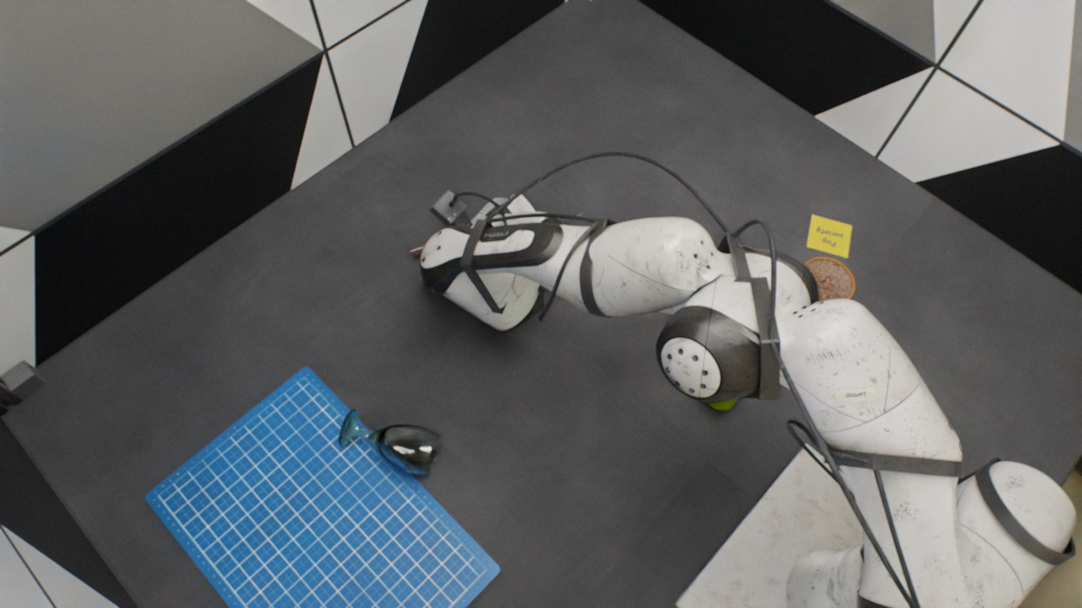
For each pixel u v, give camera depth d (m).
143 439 1.098
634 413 1.149
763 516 1.062
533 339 1.203
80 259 1.077
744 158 1.404
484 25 1.436
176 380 1.145
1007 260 1.315
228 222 1.261
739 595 1.008
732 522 1.074
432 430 1.123
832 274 1.205
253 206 1.282
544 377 1.172
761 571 1.025
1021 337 1.240
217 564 1.015
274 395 1.136
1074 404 1.184
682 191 1.360
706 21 1.505
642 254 0.772
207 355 1.167
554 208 1.330
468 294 0.987
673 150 1.406
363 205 1.317
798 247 1.310
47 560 0.847
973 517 0.694
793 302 0.750
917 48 1.215
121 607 0.935
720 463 1.115
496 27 1.469
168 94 1.008
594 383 1.170
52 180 0.960
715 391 0.706
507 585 1.020
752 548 1.039
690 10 1.516
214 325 1.193
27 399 1.120
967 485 0.736
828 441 0.708
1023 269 1.307
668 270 0.758
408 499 1.069
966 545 0.661
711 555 1.050
